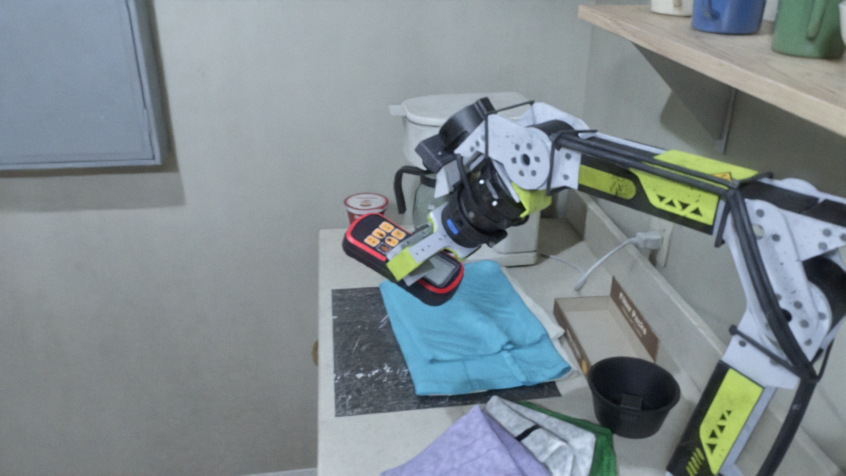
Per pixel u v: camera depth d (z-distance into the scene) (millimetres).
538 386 1057
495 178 667
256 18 1392
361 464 905
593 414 1003
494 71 1517
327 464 903
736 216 472
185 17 1370
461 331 1163
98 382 1694
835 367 814
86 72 1294
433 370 1067
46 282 1562
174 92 1428
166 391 1736
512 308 1217
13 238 1506
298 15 1403
